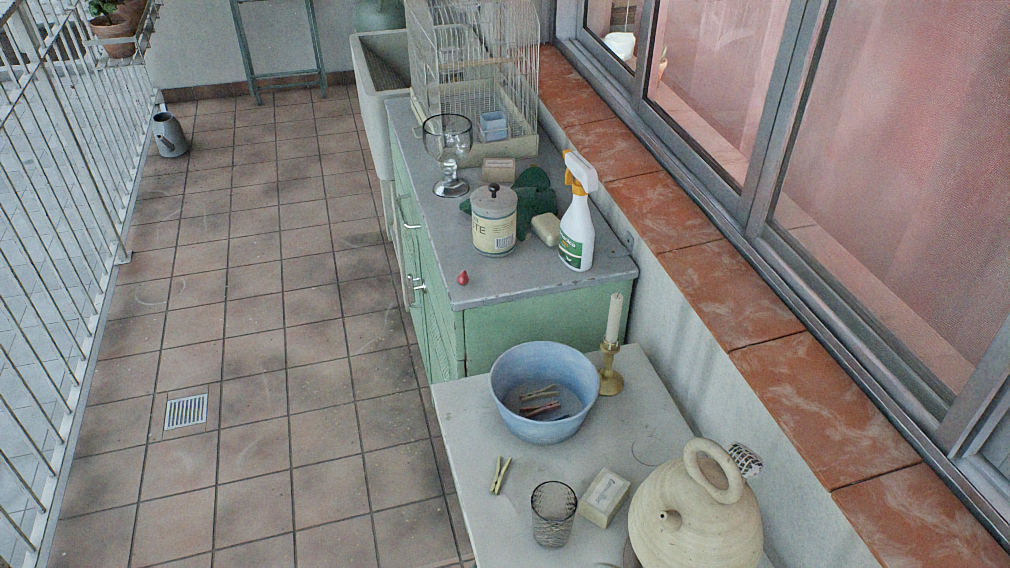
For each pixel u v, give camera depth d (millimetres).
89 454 2024
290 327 2451
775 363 1004
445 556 1788
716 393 1152
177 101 3838
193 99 3855
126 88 3201
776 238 1151
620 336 1477
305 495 1924
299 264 2725
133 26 2942
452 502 1910
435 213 1510
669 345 1299
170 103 3831
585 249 1317
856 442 894
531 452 1169
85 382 2256
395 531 1841
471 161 1651
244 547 1803
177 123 3344
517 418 1119
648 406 1248
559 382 1283
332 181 3208
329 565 1767
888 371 932
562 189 1589
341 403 2181
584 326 1426
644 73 1523
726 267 1172
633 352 1353
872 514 817
